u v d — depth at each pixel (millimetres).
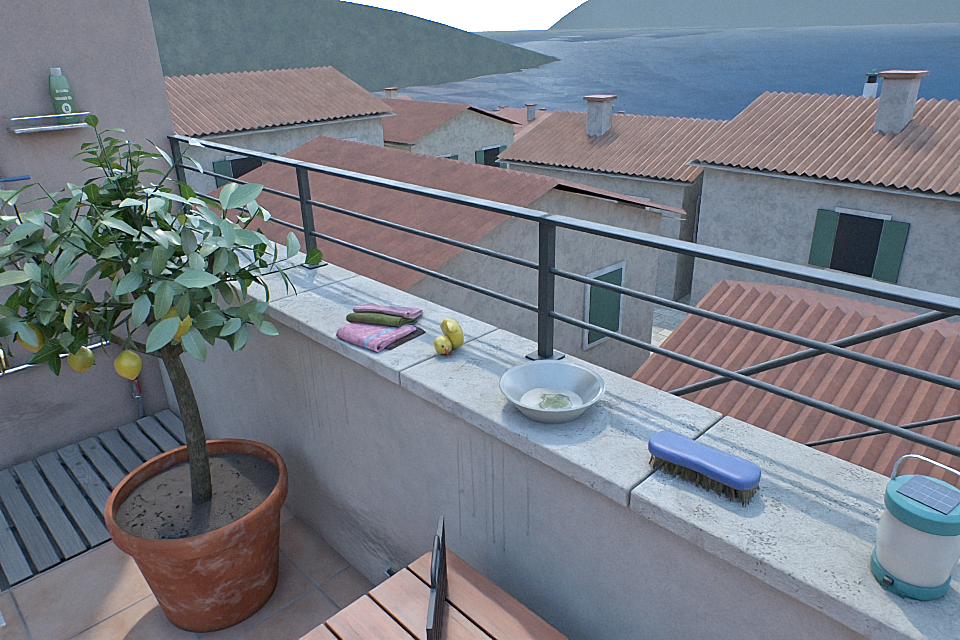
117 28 2484
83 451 2667
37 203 2454
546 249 1399
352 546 1999
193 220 1354
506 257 1503
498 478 1370
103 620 1873
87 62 2447
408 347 1581
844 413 1056
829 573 902
